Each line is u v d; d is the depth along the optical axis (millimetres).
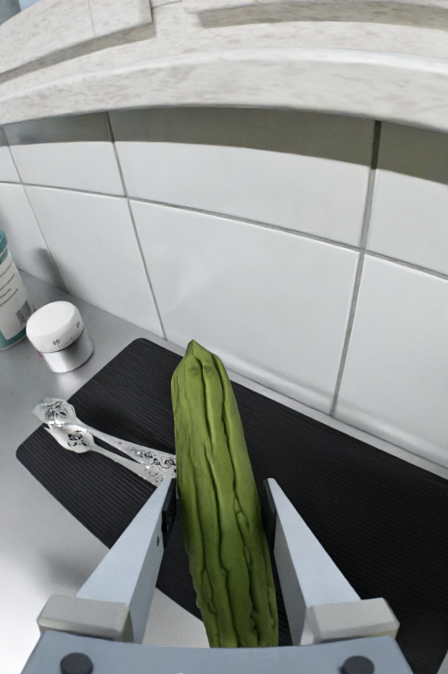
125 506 274
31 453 313
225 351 361
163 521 136
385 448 295
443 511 246
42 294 504
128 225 318
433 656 174
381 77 113
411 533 239
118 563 96
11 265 394
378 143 158
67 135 280
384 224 185
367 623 69
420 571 218
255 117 184
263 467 291
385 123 148
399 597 207
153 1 265
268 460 295
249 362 349
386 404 276
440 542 230
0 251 363
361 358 261
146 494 281
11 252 550
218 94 156
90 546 254
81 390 363
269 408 332
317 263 230
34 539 257
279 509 137
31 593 225
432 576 213
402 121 121
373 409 289
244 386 352
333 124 163
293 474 284
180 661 55
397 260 196
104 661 53
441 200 157
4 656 187
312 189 196
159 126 224
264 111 178
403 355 235
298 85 133
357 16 200
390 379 257
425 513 248
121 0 260
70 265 443
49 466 302
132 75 171
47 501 282
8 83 459
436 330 207
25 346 425
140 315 416
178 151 230
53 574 237
